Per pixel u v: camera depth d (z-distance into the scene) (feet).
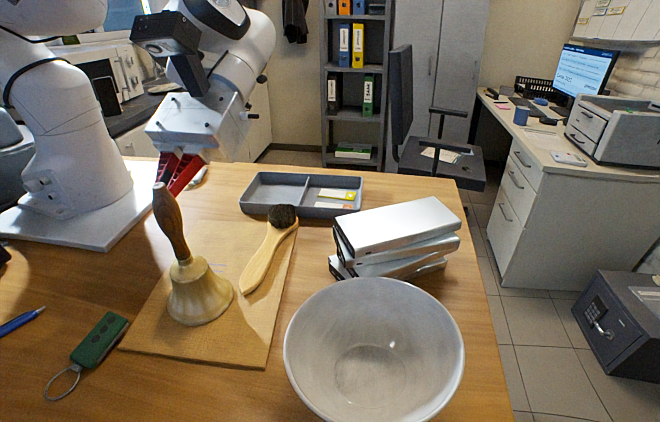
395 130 5.034
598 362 3.831
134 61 4.583
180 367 0.934
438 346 0.879
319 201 1.770
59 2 1.139
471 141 8.445
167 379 0.895
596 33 5.822
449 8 5.747
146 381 0.883
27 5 1.123
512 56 7.379
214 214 1.683
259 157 9.521
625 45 5.124
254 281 1.225
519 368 3.853
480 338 1.030
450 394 0.667
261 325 1.080
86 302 1.134
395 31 6.196
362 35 6.861
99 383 0.867
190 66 1.180
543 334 4.273
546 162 3.888
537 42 7.062
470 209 7.221
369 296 1.024
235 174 2.074
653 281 3.852
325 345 0.954
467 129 7.071
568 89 5.932
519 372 3.797
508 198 5.152
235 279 1.267
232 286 1.234
